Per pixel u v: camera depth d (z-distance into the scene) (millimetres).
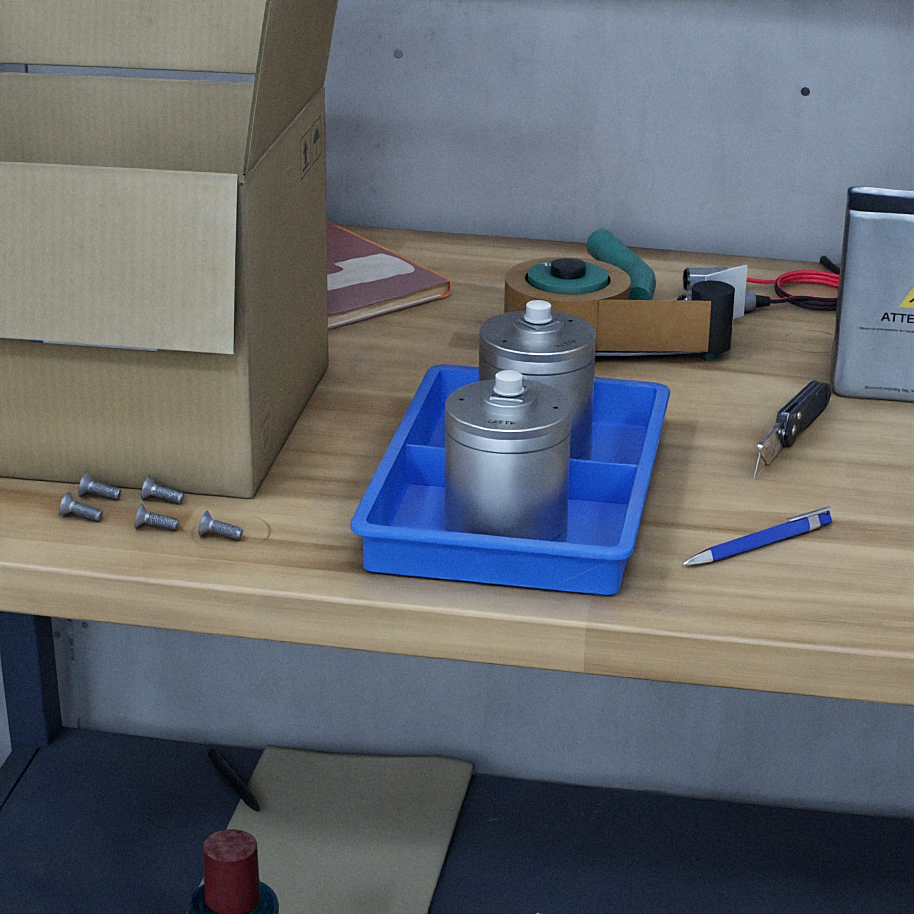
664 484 1611
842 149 2038
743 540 1511
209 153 1713
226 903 1856
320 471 1612
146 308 1475
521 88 2056
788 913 2153
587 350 1577
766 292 1989
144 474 1566
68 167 1455
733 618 1429
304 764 2369
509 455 1441
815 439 1694
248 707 2442
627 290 1818
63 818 2255
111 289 1475
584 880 2195
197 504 1555
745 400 1759
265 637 1458
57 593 1467
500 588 1456
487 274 2007
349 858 2201
